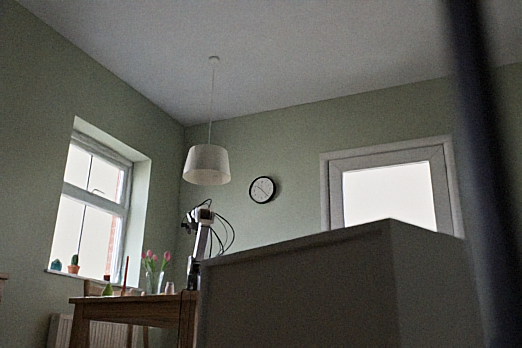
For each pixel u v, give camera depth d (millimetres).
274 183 4333
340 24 3429
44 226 3246
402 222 1135
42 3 3296
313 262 1283
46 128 3371
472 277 1268
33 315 3078
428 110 3976
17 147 3136
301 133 4407
